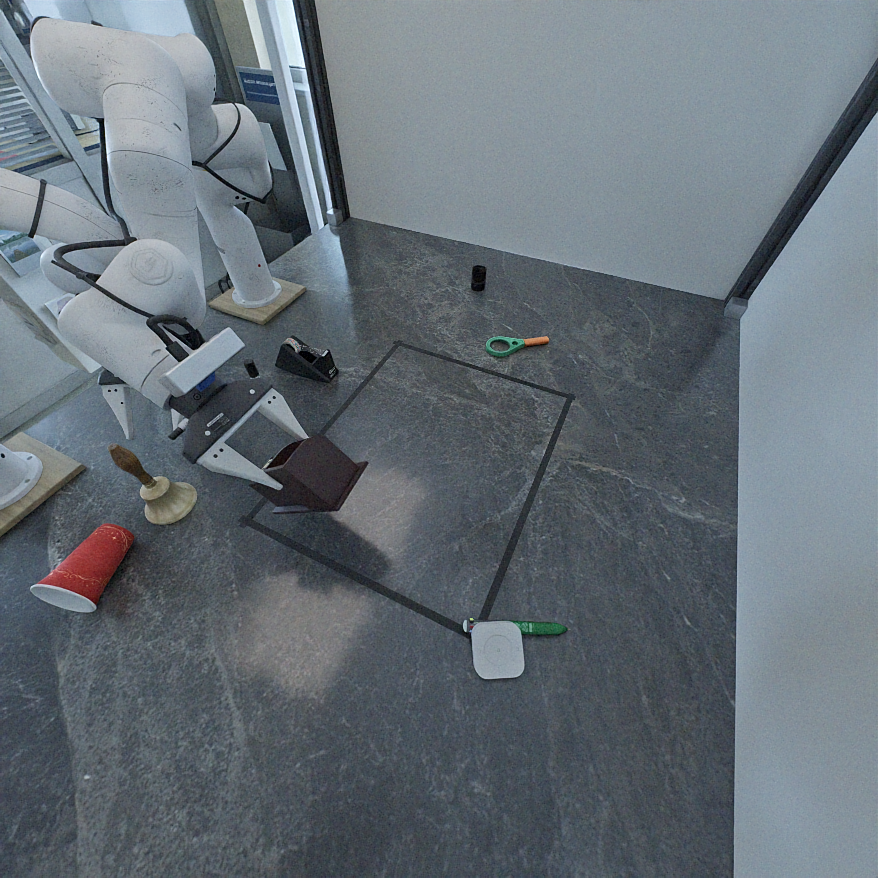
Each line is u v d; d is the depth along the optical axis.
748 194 0.893
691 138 0.868
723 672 0.526
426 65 0.979
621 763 0.468
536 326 0.993
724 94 0.801
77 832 0.432
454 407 0.822
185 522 0.660
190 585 0.596
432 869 0.415
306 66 1.061
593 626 0.561
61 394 2.061
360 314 1.023
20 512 0.657
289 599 0.583
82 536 0.644
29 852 0.422
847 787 0.333
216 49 2.171
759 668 0.486
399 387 0.858
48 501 0.684
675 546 0.635
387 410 0.816
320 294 1.080
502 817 0.439
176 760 0.469
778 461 0.610
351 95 1.101
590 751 0.475
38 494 0.677
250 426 0.789
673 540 0.642
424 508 0.677
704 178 0.906
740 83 0.782
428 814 0.441
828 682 0.387
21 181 0.472
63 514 0.668
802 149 0.809
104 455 0.744
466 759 0.470
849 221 0.665
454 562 0.618
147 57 0.454
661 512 0.673
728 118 0.822
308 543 0.637
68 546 0.633
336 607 0.577
